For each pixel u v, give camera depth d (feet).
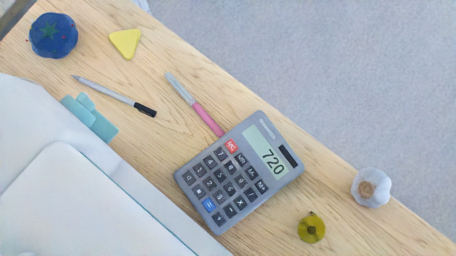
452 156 5.159
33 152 1.801
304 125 5.268
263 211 2.666
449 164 5.145
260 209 2.668
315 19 5.483
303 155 2.715
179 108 2.785
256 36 5.468
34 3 3.181
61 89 2.827
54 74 2.845
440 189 5.101
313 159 2.709
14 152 1.801
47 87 2.832
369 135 5.226
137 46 2.861
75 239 1.727
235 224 2.658
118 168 2.438
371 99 5.297
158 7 5.567
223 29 5.495
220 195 2.622
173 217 2.386
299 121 5.277
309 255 2.616
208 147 2.658
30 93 1.916
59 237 1.730
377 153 5.189
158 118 2.778
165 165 2.728
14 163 1.794
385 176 2.549
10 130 1.817
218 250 2.351
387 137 5.217
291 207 2.665
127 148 2.752
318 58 5.399
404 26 5.436
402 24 5.441
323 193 2.673
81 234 1.730
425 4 5.475
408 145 5.194
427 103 5.270
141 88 2.814
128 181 2.425
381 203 2.542
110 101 2.805
